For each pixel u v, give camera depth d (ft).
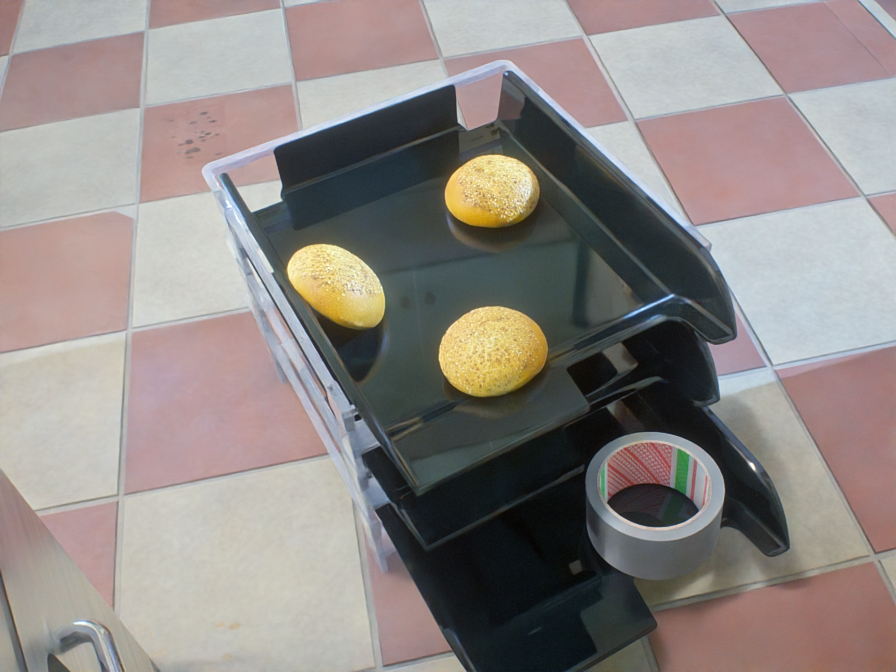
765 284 2.992
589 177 2.359
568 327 2.144
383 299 2.142
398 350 2.127
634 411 2.547
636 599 2.143
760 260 3.066
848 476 2.500
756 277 3.016
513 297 2.219
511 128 2.637
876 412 2.634
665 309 2.131
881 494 2.456
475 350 1.957
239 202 2.275
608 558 2.207
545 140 2.495
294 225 2.439
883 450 2.548
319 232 2.415
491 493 2.079
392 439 1.930
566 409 1.929
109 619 1.852
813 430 2.606
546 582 2.226
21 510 1.523
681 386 2.255
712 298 2.066
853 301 2.921
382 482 1.994
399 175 2.554
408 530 2.341
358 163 2.588
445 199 2.475
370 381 2.071
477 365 1.944
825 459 2.542
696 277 2.094
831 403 2.665
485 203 2.326
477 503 2.063
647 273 2.245
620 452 2.275
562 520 2.334
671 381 2.272
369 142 2.561
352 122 2.488
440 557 2.286
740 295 2.967
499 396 1.983
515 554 2.279
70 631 1.335
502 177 2.341
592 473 2.226
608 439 2.490
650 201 2.191
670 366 2.312
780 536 2.207
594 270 2.264
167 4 4.450
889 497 2.449
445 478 1.833
